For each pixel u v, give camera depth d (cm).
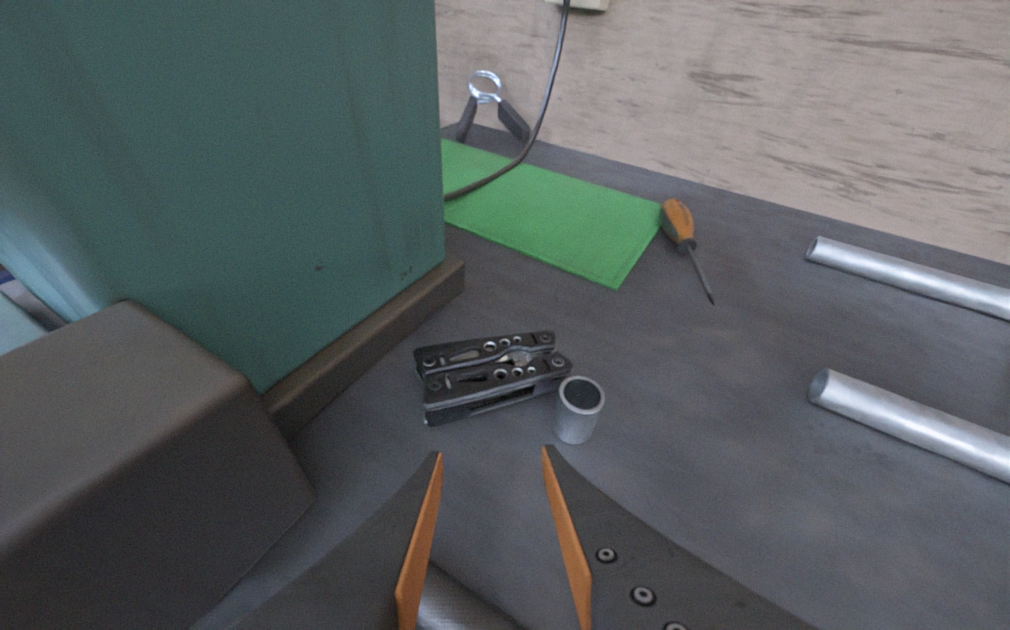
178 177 14.2
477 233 42.1
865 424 27.3
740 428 26.2
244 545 14.7
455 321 31.9
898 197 50.2
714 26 50.0
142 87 12.5
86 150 12.0
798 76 48.7
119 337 12.6
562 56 60.8
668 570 7.5
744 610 6.5
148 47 12.3
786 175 54.9
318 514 20.2
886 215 51.8
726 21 49.2
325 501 20.7
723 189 57.7
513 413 25.7
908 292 40.5
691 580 7.2
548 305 34.4
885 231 52.8
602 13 55.2
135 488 10.3
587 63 59.6
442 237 30.6
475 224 43.5
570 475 11.4
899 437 26.0
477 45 66.5
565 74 62.1
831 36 45.4
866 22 43.5
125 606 11.3
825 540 21.2
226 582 14.6
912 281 39.4
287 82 16.2
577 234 43.6
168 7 12.3
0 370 11.4
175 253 15.1
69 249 12.6
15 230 13.5
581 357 30.0
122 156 12.7
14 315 20.2
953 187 47.2
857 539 21.4
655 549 8.1
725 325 34.2
